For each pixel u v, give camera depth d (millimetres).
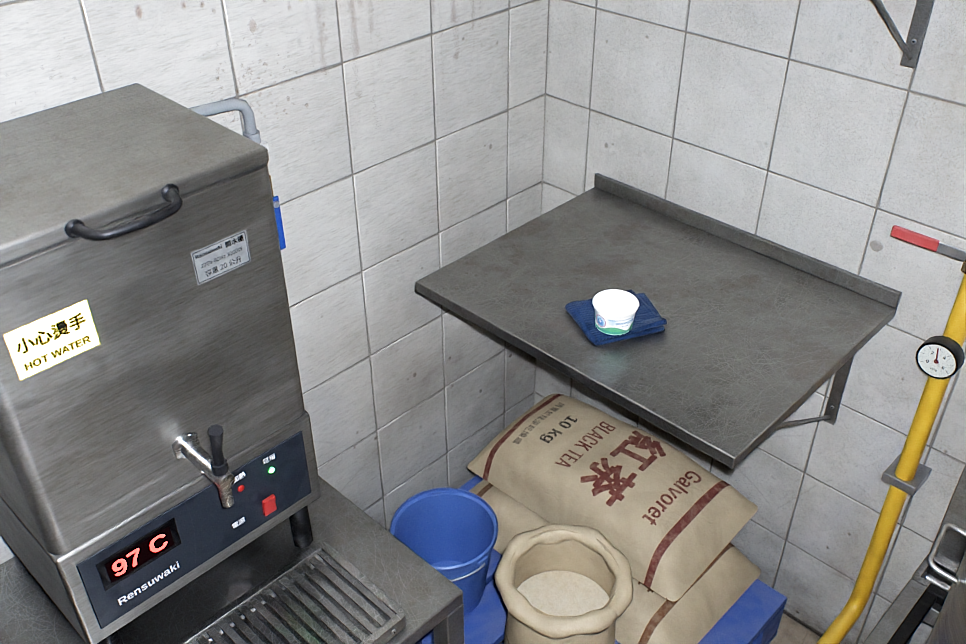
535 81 1923
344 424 1926
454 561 2070
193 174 1035
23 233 928
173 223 1038
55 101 1224
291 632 1342
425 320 1981
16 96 1185
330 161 1609
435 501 1990
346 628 1347
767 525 2042
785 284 1654
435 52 1684
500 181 1973
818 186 1606
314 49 1489
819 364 1465
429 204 1840
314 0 1451
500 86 1850
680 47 1683
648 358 1480
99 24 1225
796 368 1457
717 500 1834
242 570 1440
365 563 1450
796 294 1627
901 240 1540
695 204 1809
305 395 1805
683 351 1495
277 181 1543
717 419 1360
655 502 1808
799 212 1654
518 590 1731
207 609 1381
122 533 1168
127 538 1173
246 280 1147
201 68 1358
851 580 1938
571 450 1941
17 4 1142
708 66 1658
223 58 1378
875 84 1461
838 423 1789
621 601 1579
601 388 1432
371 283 1811
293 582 1415
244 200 1095
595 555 1709
